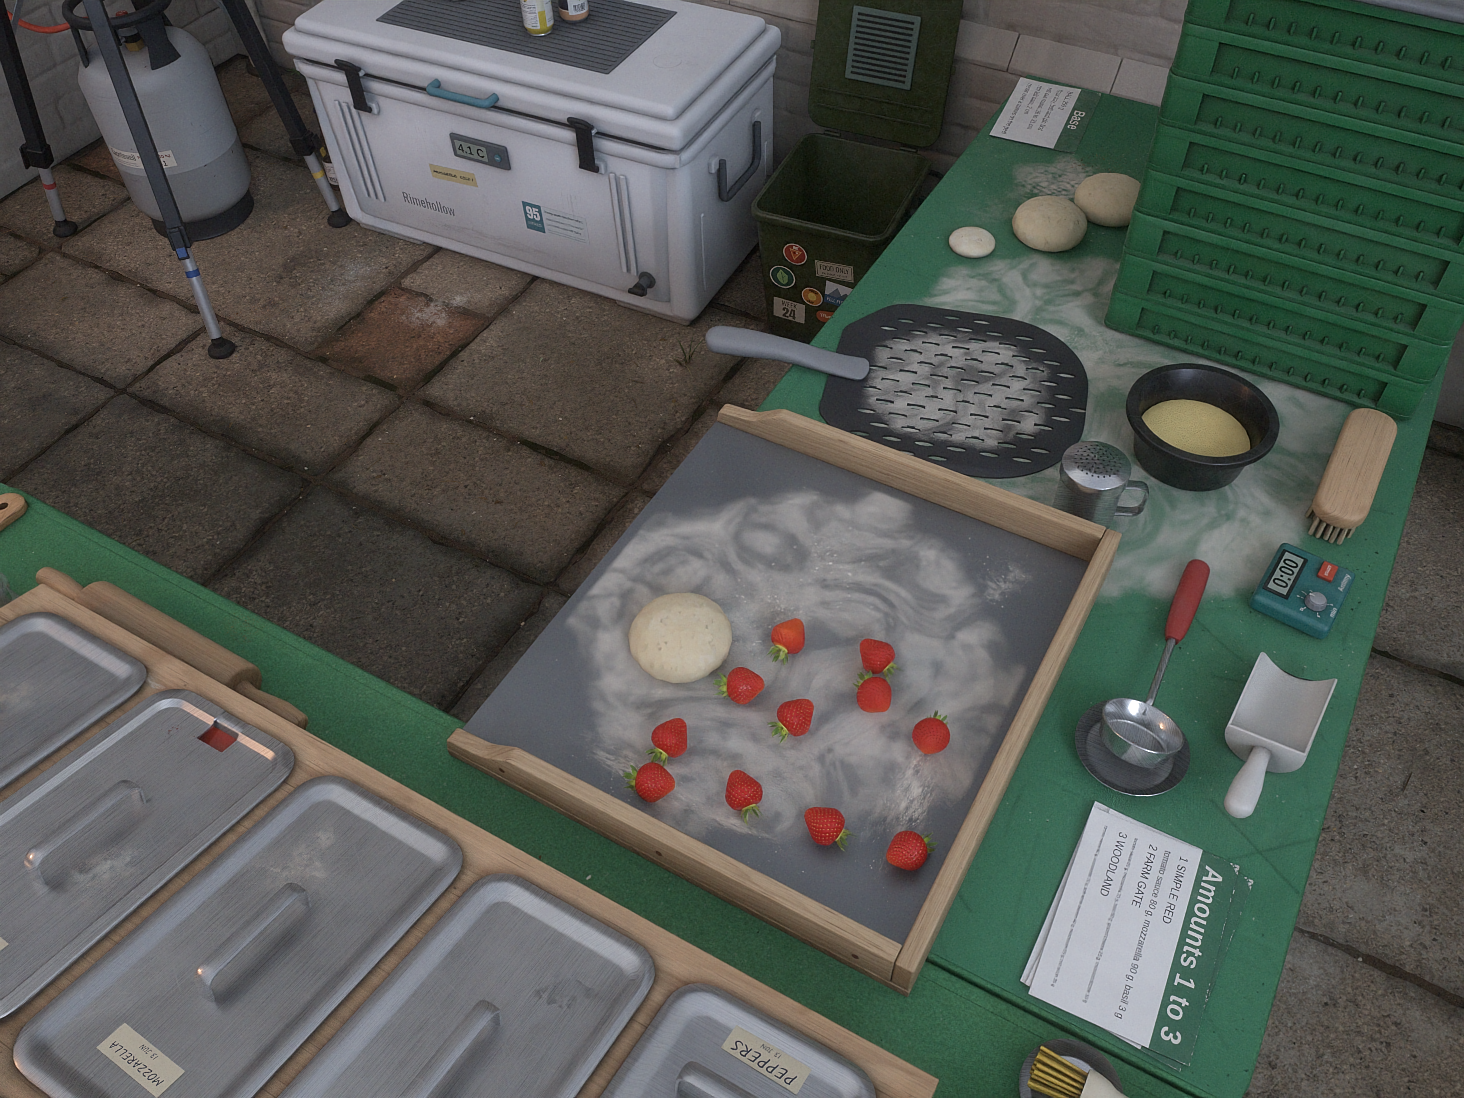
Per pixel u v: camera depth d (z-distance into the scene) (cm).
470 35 256.5
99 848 98.5
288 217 312.1
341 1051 86.3
